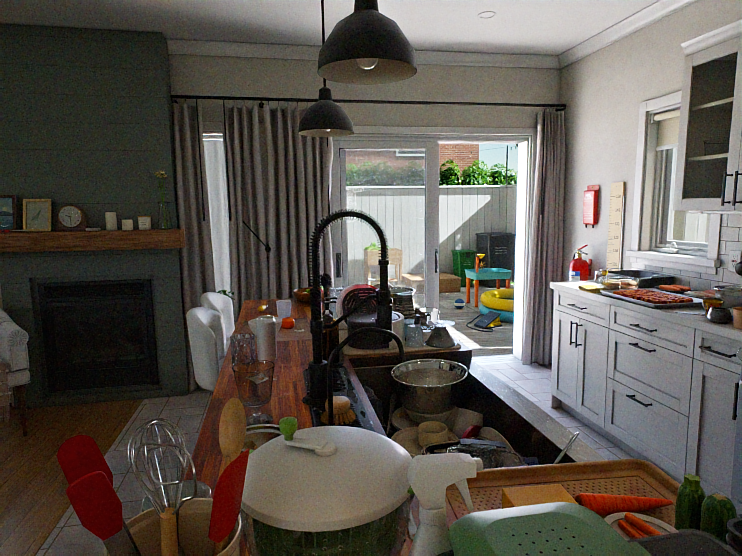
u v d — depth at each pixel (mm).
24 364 3308
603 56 3892
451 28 3667
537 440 1298
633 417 2837
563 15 3463
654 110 3401
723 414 2265
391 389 1841
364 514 639
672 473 2565
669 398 2560
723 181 2460
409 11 3338
